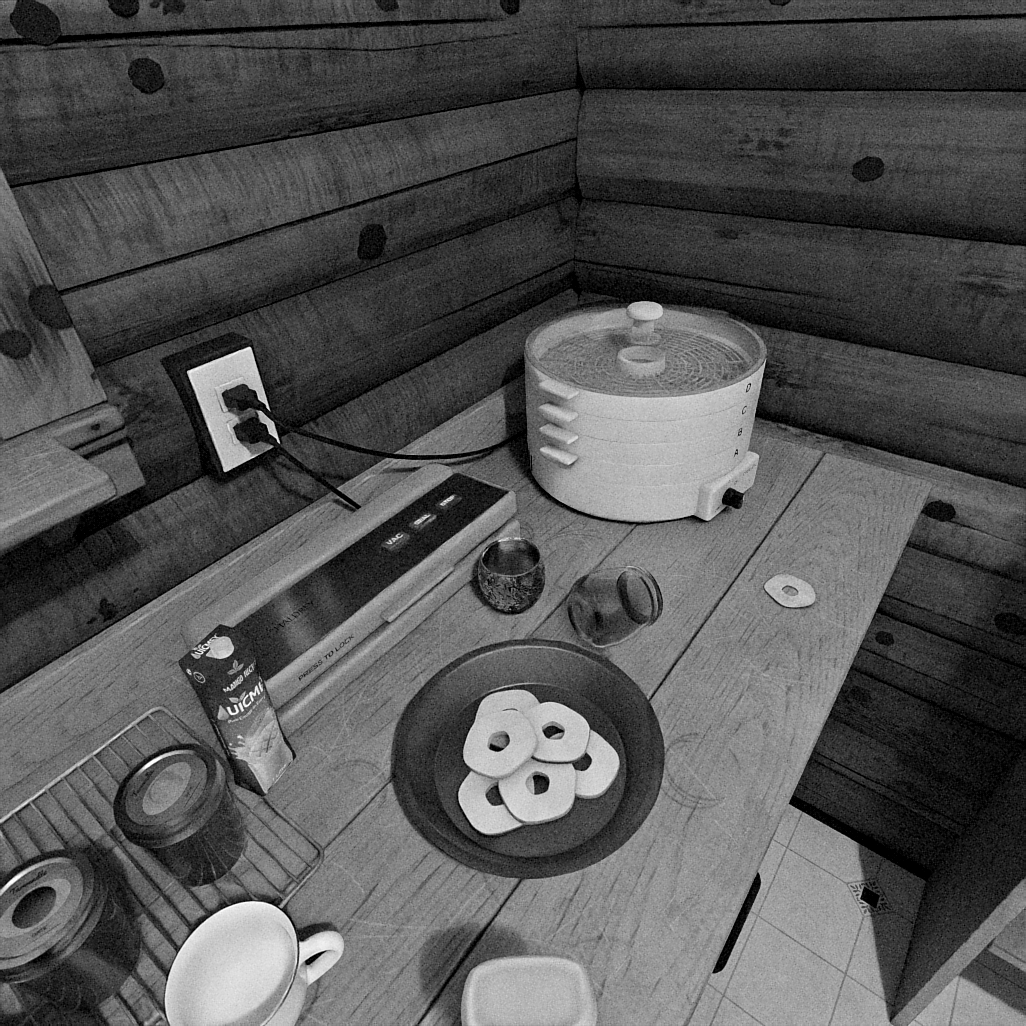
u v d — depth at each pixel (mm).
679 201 974
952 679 1077
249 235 654
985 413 852
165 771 488
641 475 817
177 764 493
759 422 1077
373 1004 462
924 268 817
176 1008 411
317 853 551
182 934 504
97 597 655
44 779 617
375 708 664
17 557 592
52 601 624
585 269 1111
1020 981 1197
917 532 992
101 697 651
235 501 748
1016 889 835
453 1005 459
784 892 1336
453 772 600
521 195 963
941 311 826
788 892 1336
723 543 844
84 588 643
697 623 735
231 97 598
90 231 544
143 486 668
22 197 513
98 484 478
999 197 735
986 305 795
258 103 620
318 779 603
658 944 483
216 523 737
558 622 747
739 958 1247
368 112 726
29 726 603
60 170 528
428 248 879
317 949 434
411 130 779
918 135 754
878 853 1390
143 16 524
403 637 717
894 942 1256
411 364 920
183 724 640
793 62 796
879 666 1153
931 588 1022
